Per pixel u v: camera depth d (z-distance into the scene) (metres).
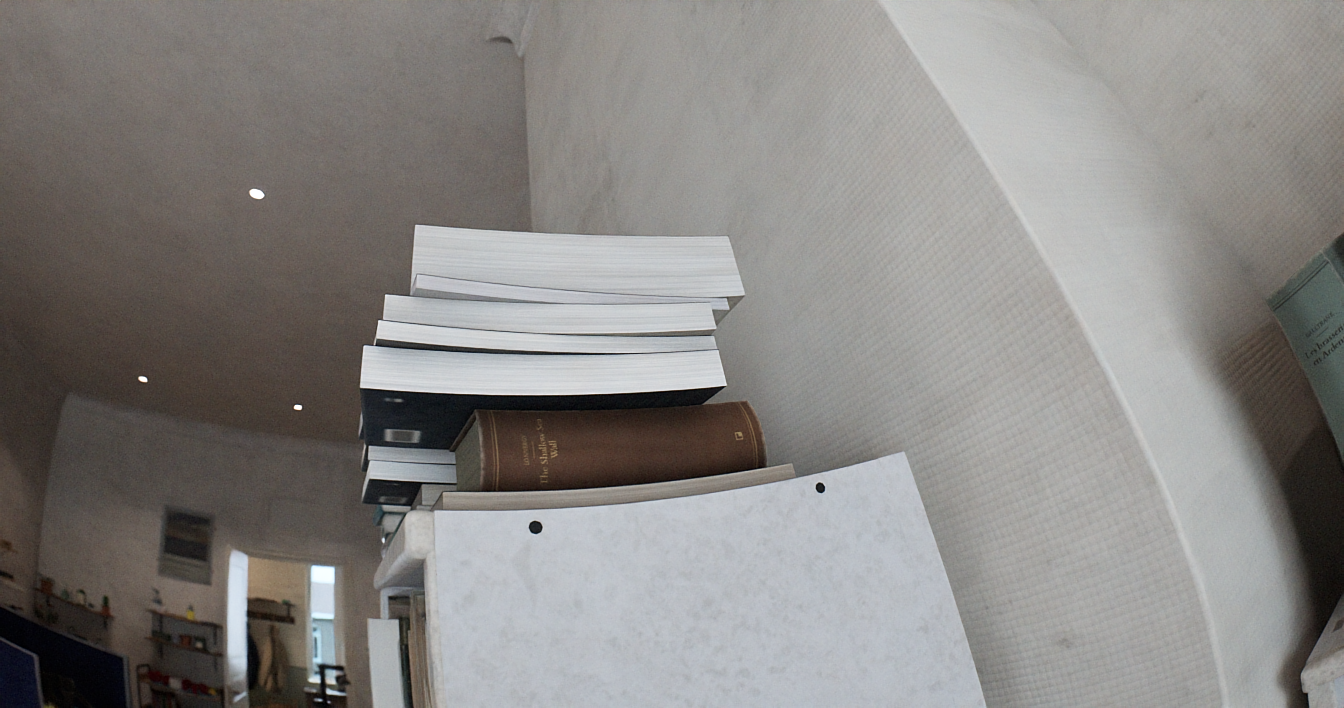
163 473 3.846
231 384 3.683
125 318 2.954
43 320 2.972
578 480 0.280
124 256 2.522
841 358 0.415
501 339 0.306
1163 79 0.467
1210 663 0.088
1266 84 0.367
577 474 0.281
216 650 2.770
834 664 0.194
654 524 0.243
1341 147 0.289
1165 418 0.211
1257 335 0.283
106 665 1.366
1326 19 0.320
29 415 3.153
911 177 0.400
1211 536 0.150
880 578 0.238
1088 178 0.369
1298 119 0.333
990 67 0.449
